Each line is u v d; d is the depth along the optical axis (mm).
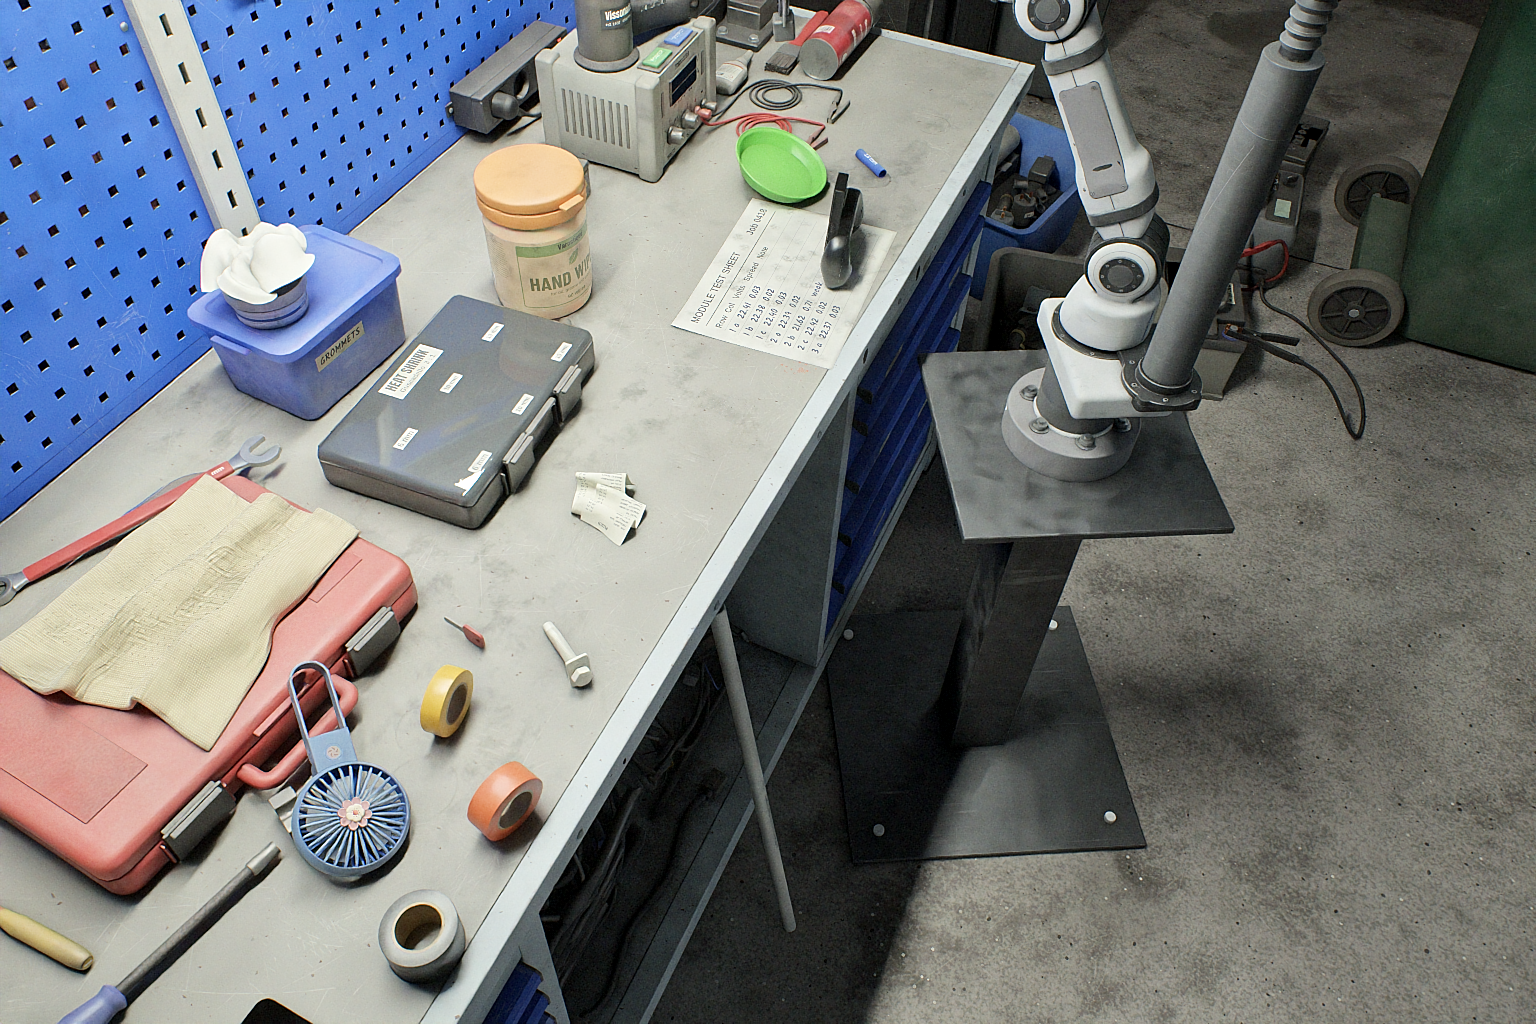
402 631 1119
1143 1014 1769
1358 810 2004
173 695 983
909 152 1699
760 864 1904
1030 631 1777
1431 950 1850
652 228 1558
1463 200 2502
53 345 1175
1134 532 1412
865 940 1828
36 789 937
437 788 1012
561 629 1126
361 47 1434
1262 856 1942
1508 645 2242
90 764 952
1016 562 1639
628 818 1676
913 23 2601
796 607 1931
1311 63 1012
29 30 1047
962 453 1489
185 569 1059
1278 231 2822
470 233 1538
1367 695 2157
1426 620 2275
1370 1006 1790
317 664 1010
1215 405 2659
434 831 986
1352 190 3078
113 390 1262
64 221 1140
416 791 1010
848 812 1954
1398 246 2844
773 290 1479
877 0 1888
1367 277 2667
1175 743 2077
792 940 1824
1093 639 2220
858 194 1499
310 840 978
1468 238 2556
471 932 932
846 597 2106
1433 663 2209
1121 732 2088
